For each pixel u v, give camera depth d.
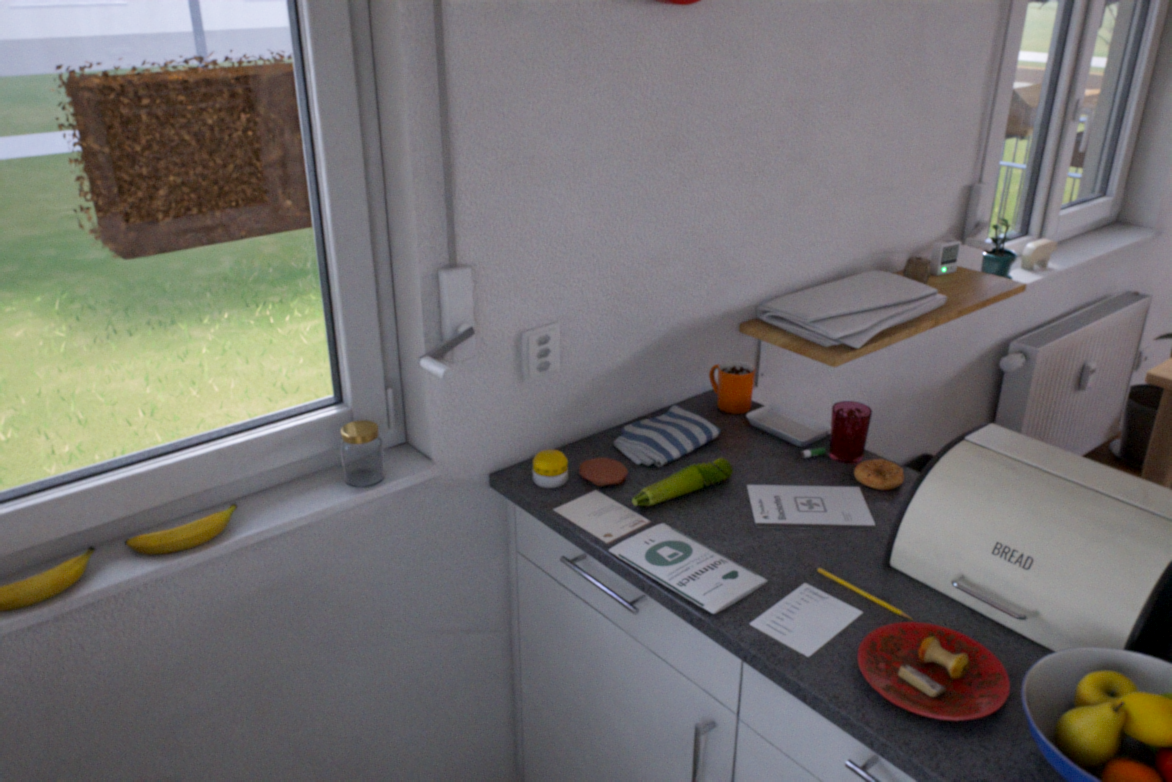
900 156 2.439
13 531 1.435
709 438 1.995
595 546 1.671
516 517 1.937
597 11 1.712
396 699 1.939
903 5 2.252
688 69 1.892
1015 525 1.475
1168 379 2.707
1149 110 3.526
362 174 1.603
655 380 2.124
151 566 1.492
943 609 1.512
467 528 1.912
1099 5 3.056
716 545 1.670
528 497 1.814
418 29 1.509
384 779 1.990
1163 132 3.510
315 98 1.519
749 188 2.117
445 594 1.931
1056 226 3.364
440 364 1.616
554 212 1.795
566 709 1.987
